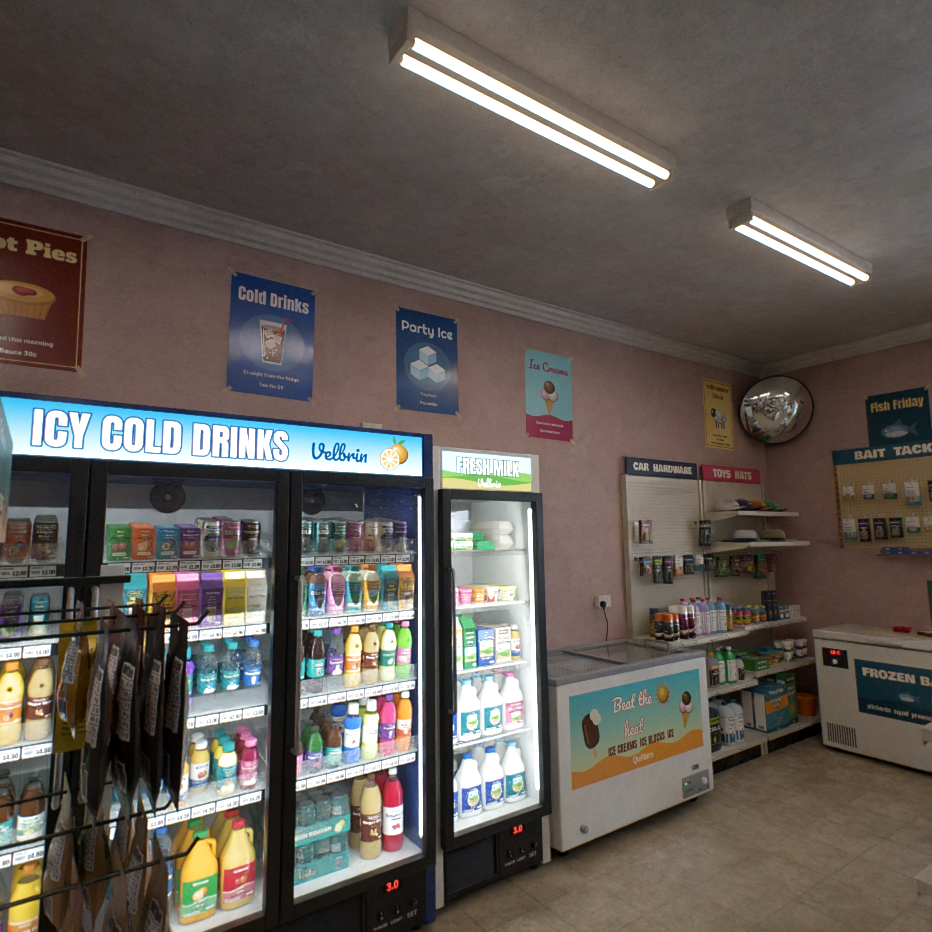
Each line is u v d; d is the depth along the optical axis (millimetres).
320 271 3196
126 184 2622
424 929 2445
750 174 2619
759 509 4877
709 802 3566
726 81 2084
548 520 3929
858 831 3211
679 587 4563
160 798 2076
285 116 2221
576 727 3013
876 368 4834
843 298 4014
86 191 2579
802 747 4470
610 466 4324
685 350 4923
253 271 2990
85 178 2554
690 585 4641
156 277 2733
